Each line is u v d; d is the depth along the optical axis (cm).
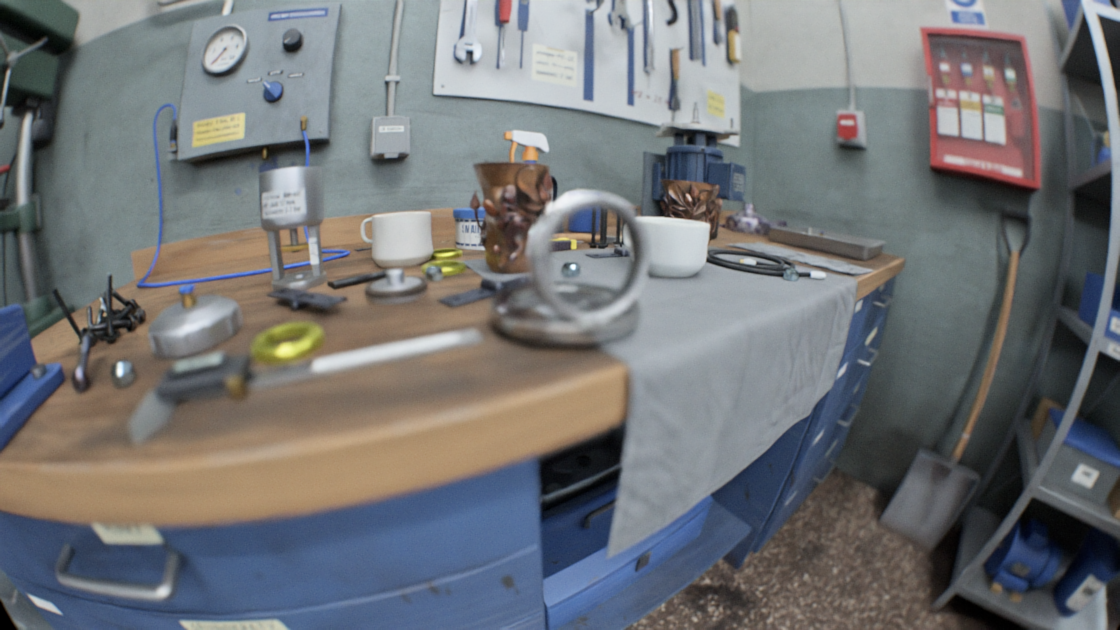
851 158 99.8
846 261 64.5
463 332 23.6
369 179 67.6
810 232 108.4
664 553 67.7
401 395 16.3
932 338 81.4
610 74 89.4
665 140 107.3
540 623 28.9
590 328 21.5
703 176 75.4
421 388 17.1
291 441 11.7
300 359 18.7
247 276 40.3
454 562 20.5
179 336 15.9
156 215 41.3
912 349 88.4
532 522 23.3
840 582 65.7
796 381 36.4
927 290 82.3
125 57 23.8
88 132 23.0
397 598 18.6
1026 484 28.2
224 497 9.6
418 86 67.1
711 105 113.0
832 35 90.1
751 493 77.3
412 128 69.4
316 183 32.8
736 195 73.1
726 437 29.3
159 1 22.3
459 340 22.3
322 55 49.7
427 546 19.0
